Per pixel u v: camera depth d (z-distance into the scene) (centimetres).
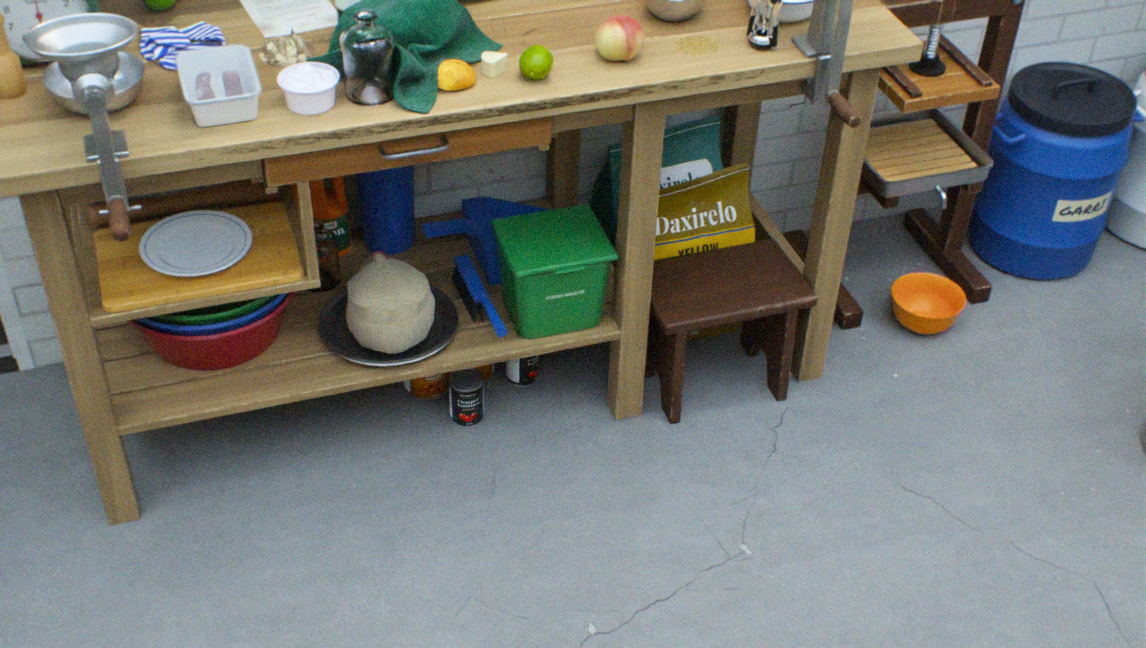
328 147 230.1
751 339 317.7
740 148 327.1
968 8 299.0
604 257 275.6
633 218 270.0
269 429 299.5
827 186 283.4
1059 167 324.3
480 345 284.2
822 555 276.8
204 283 251.5
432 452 295.6
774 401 310.5
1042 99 326.8
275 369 277.0
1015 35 308.6
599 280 280.0
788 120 335.5
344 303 291.6
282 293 255.1
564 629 261.3
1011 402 312.4
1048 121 320.3
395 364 275.9
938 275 333.1
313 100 229.2
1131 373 321.0
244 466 291.0
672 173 316.8
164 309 249.2
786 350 301.9
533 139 250.2
